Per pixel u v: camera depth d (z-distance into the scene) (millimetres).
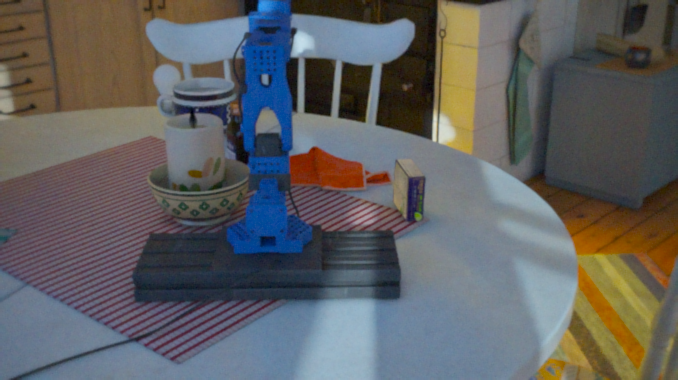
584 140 3275
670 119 3208
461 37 3038
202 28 1901
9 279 1103
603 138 3215
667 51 3402
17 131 1699
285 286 1043
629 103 3102
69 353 938
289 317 1009
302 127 1717
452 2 3023
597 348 2299
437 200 1350
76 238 1218
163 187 1301
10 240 1210
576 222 3104
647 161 3155
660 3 4128
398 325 991
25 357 931
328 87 3596
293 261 1041
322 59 3543
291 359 925
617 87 3118
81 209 1318
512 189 1394
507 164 3360
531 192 1381
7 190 1392
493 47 3069
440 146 1601
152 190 1233
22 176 1453
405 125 3345
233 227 1095
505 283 1087
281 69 1054
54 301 1048
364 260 1056
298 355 932
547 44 3344
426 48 3137
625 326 2406
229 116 1636
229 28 1910
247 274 1020
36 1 3148
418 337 966
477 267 1130
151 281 1030
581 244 2928
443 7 3057
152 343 952
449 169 1484
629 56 3089
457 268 1127
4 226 1257
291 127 1085
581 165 3315
